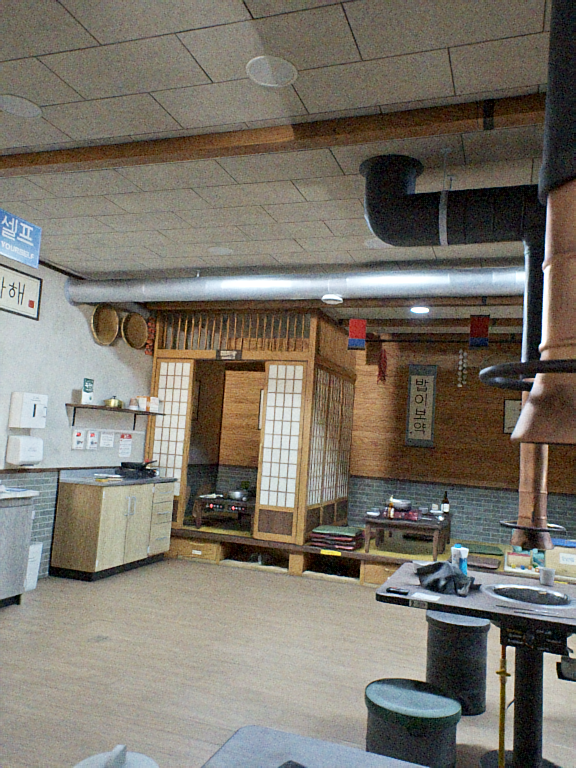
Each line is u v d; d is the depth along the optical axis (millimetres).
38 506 5352
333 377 7061
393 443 7766
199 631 4202
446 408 7596
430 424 7634
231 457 8484
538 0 1933
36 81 2565
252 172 3263
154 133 2920
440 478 7535
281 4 2014
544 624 2319
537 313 2757
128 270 5426
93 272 5580
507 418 7342
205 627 4297
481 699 3214
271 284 4923
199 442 8030
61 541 5470
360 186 3345
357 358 8035
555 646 2307
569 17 809
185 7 2060
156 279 5319
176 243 4562
